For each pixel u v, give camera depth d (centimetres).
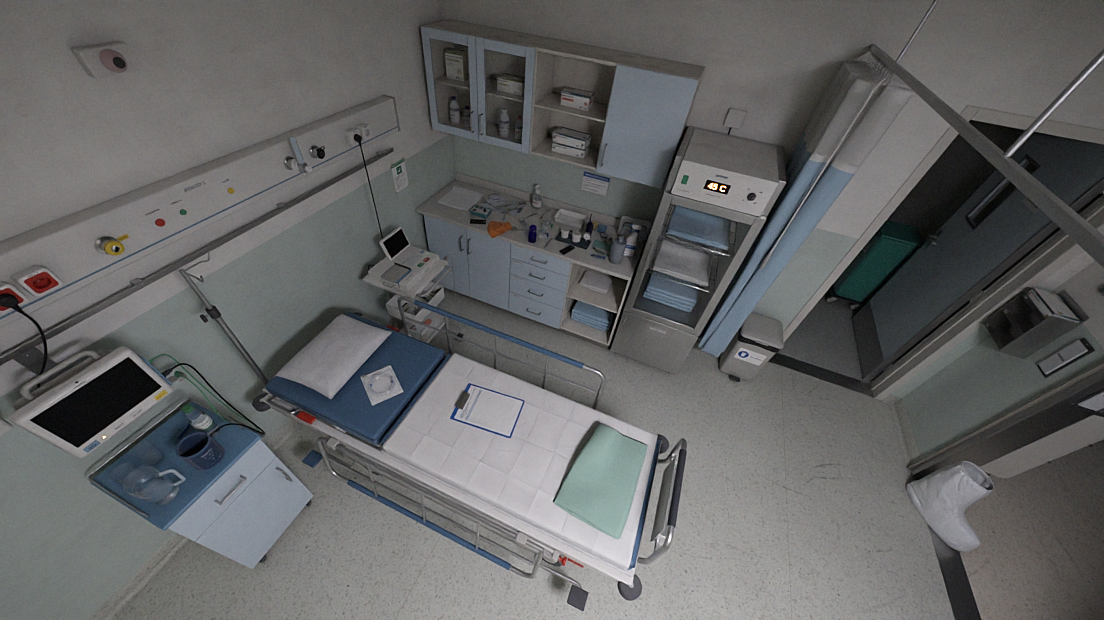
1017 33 174.9
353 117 216.4
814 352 359.0
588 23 236.1
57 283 125.8
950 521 244.9
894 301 338.7
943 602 225.3
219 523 172.4
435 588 210.3
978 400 251.8
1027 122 190.8
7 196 118.6
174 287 169.5
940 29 183.0
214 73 156.8
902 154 217.8
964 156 345.3
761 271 238.3
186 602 197.7
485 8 252.9
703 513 249.5
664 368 316.6
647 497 173.2
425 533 228.5
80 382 124.5
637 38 231.3
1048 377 216.6
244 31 161.6
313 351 200.1
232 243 186.3
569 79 259.7
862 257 374.0
